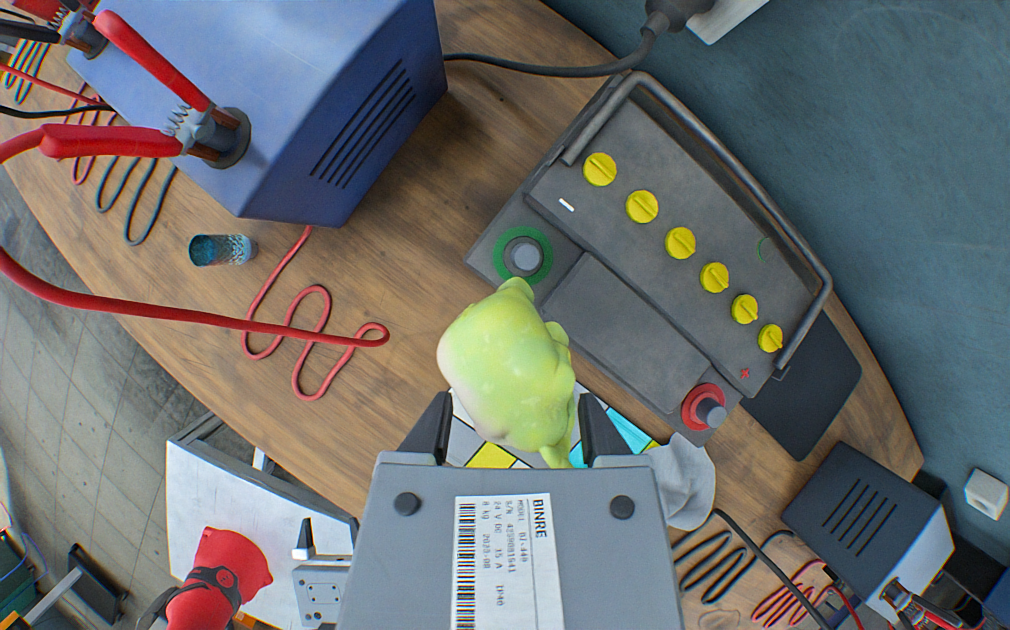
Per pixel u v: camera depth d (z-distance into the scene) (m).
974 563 0.389
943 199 0.192
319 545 0.681
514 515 0.087
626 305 0.253
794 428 0.475
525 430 0.135
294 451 0.455
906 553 0.277
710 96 0.352
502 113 0.398
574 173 0.238
